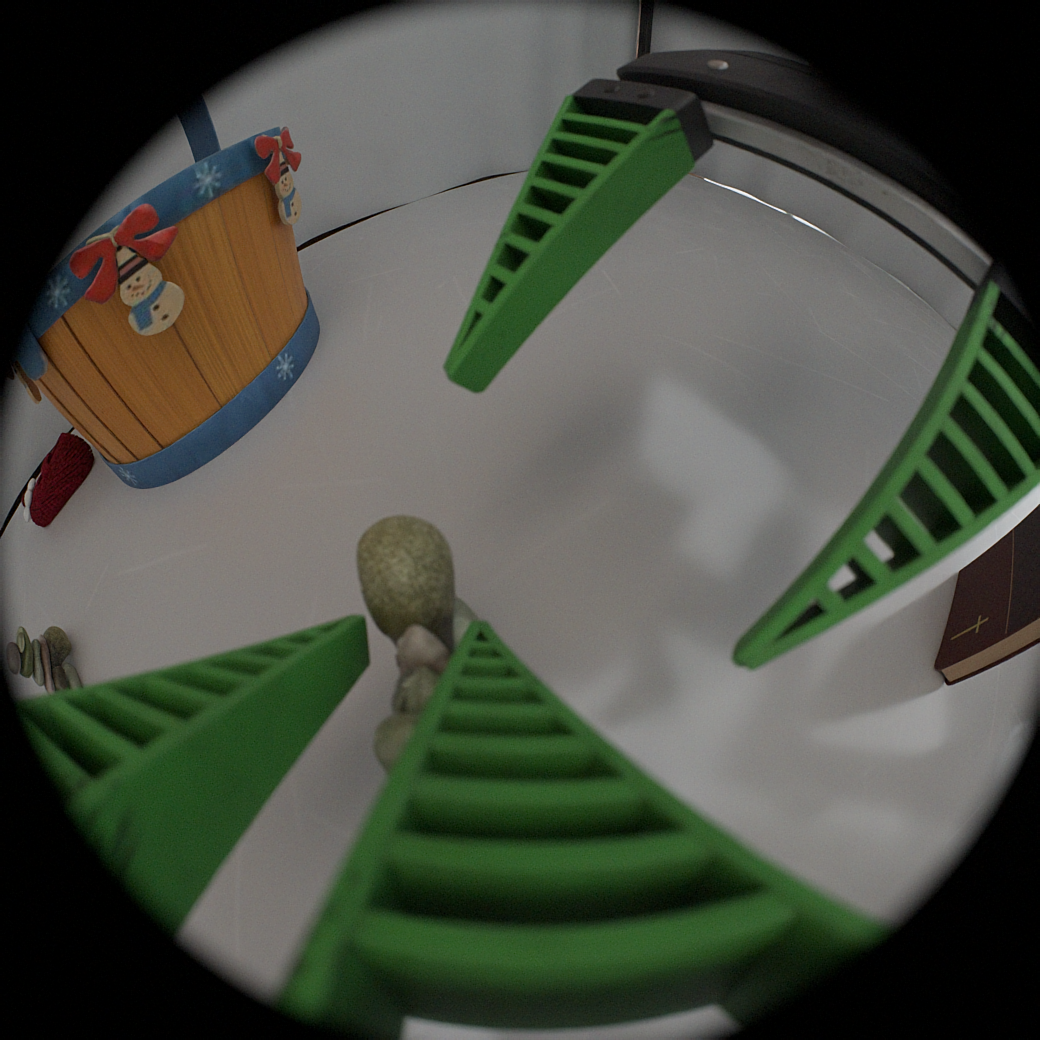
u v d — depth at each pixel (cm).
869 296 41.1
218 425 22.3
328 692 7.5
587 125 7.6
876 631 18.1
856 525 5.2
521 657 18.0
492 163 53.5
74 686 13.8
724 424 25.1
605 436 24.2
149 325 13.3
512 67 37.1
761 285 36.4
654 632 18.6
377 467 23.0
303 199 37.5
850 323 35.0
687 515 21.6
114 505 21.8
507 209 44.3
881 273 49.7
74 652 15.8
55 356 10.2
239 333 20.0
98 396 14.3
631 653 18.1
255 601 18.8
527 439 24.0
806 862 12.4
